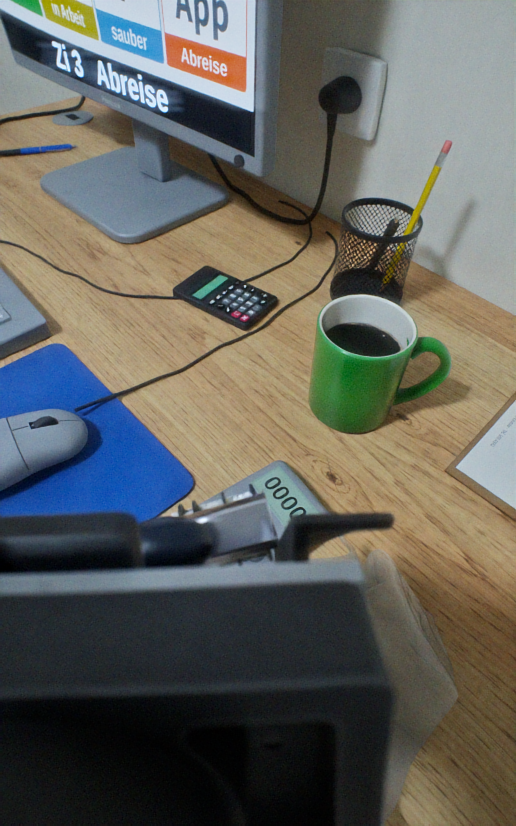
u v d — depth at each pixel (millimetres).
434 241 602
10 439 381
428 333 540
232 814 72
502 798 279
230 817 72
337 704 64
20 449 378
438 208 576
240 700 63
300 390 479
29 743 60
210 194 704
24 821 54
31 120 915
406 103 539
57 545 84
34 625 72
